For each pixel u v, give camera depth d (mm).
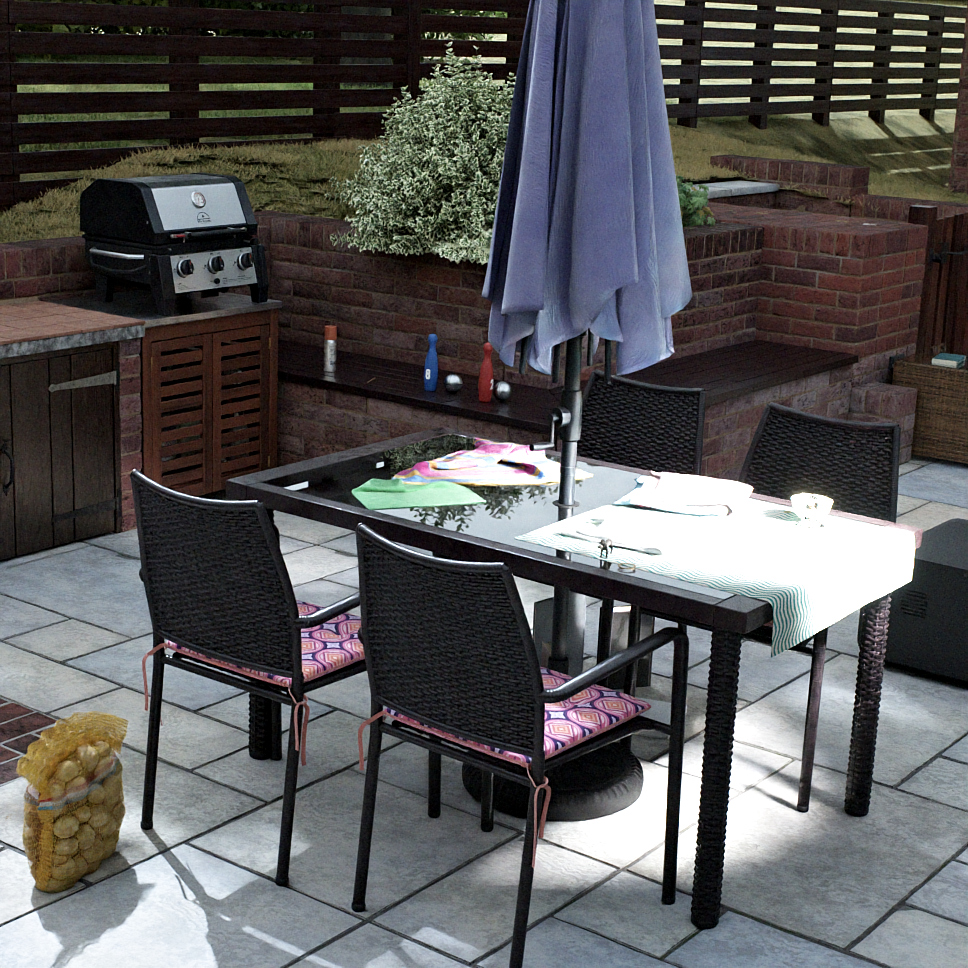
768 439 4863
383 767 4571
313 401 7010
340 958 3637
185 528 3840
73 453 6267
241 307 6780
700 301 7742
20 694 4959
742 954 3715
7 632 5442
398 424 6760
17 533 6131
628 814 4351
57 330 6126
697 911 3805
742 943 3760
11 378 5988
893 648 5369
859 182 9704
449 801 4387
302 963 3612
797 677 5335
